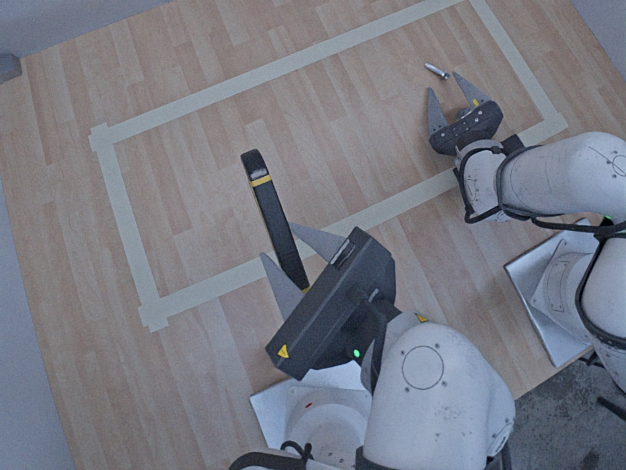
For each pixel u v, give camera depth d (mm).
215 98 853
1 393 537
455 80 870
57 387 653
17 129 824
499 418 271
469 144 669
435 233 757
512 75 874
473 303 710
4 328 612
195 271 731
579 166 411
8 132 821
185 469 610
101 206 771
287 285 451
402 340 294
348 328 356
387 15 926
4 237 719
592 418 1233
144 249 744
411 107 848
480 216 553
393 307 378
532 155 500
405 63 884
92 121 833
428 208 774
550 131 828
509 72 877
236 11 927
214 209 772
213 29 911
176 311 705
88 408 642
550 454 1196
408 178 795
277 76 871
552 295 670
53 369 663
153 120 835
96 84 862
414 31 912
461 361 267
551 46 900
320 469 415
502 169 547
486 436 239
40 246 741
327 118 839
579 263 653
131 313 703
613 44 869
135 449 620
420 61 886
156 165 802
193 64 880
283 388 650
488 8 934
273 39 903
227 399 653
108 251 741
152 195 780
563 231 743
